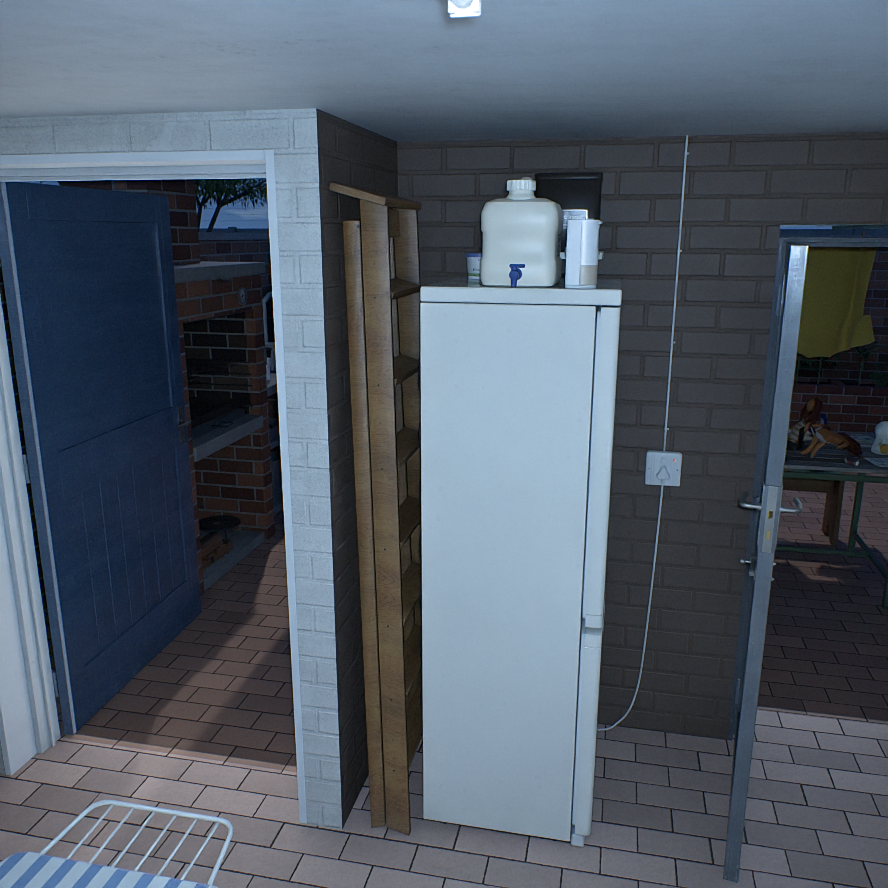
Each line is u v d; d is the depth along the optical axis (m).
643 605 2.926
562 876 2.348
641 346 2.702
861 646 3.672
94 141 2.143
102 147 2.142
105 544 3.152
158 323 3.462
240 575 4.419
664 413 2.740
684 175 2.538
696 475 2.769
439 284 2.206
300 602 2.358
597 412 2.100
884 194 2.439
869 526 5.195
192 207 4.283
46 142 2.173
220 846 2.459
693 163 2.530
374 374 2.215
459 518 2.256
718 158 2.512
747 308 2.601
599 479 2.143
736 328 2.624
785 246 2.571
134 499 3.341
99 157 2.151
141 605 3.433
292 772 2.799
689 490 2.787
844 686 3.345
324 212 2.090
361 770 2.703
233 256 5.743
